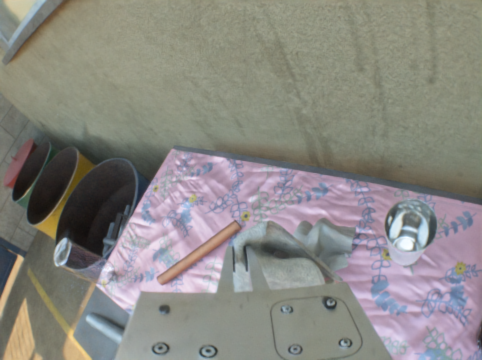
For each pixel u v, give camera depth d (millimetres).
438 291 342
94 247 1143
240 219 576
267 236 271
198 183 679
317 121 555
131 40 570
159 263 602
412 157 497
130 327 121
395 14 282
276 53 448
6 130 1795
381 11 290
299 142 649
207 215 617
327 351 105
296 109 554
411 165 517
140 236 670
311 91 490
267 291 152
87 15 536
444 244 373
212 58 527
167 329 122
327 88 465
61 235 989
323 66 426
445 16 240
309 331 118
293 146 675
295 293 148
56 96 1126
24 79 1131
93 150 1688
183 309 138
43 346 1417
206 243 553
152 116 874
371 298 390
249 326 125
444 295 333
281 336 117
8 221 1909
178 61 578
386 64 359
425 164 491
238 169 649
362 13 308
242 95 592
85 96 973
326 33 367
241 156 667
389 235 389
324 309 133
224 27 442
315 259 292
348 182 515
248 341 115
